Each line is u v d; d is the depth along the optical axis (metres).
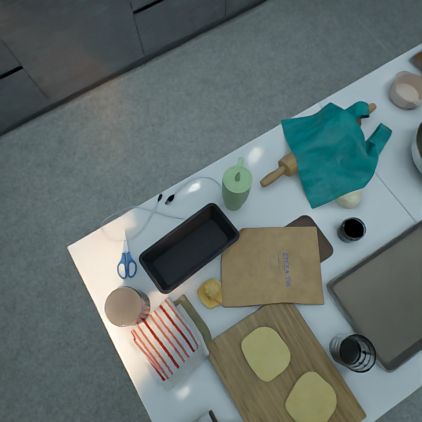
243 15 2.344
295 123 1.128
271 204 1.054
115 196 1.969
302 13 2.341
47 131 2.101
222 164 1.096
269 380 0.877
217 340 0.913
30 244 1.893
